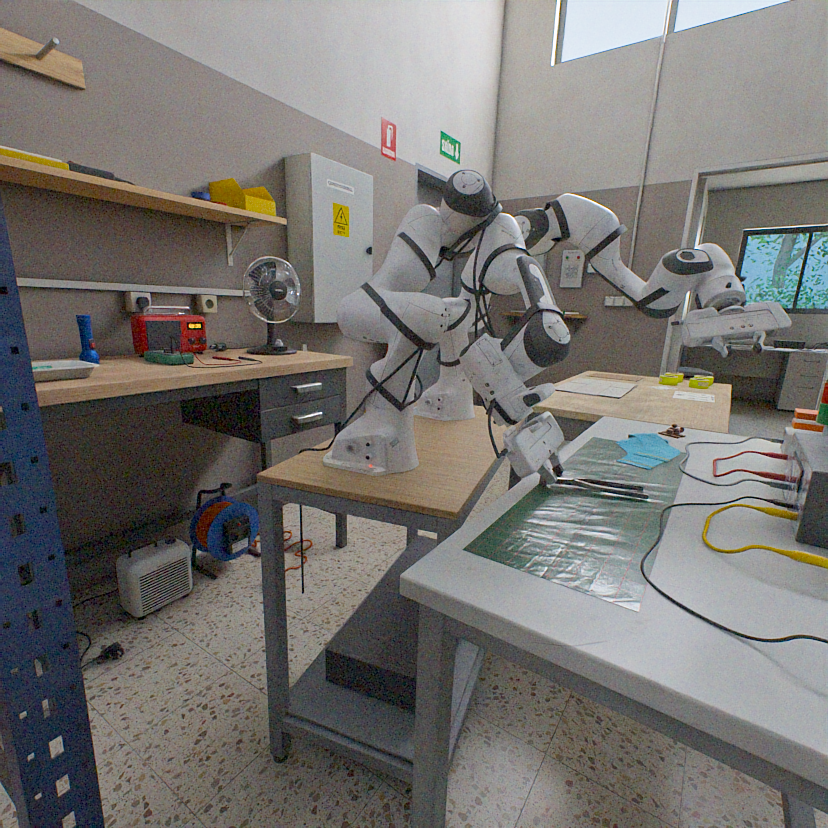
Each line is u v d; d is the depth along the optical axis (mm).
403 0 2777
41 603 681
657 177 3382
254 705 1331
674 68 3220
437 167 3333
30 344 1563
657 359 3593
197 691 1373
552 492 898
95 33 1582
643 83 3331
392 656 1187
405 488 939
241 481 2353
